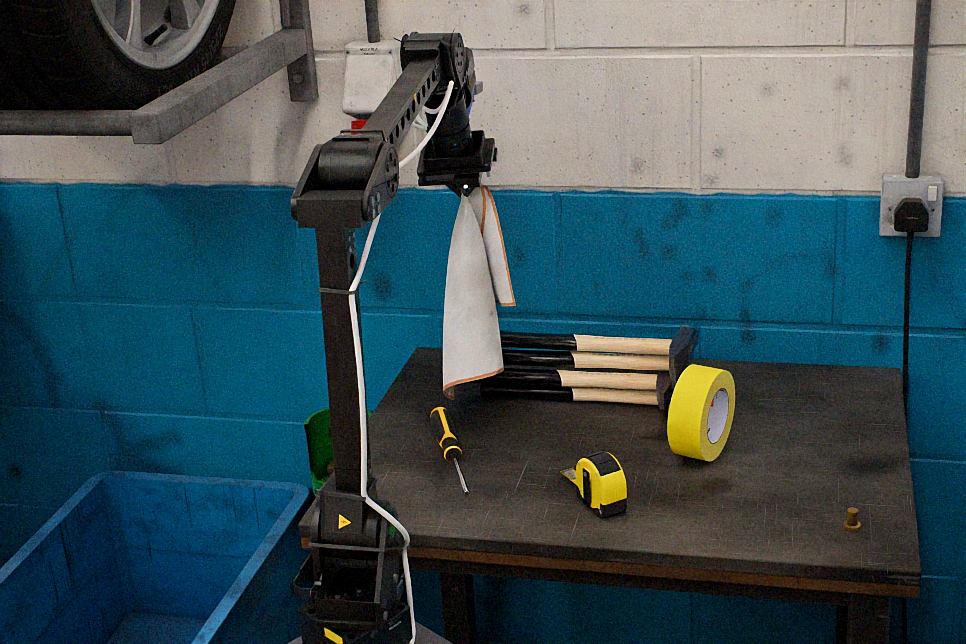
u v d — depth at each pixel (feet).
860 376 6.978
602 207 7.184
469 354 6.502
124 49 5.712
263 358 8.045
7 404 8.635
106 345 8.267
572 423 6.684
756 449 6.336
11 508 8.954
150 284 8.023
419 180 6.288
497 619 8.404
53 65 5.375
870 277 6.997
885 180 6.638
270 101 7.384
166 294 8.025
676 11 6.695
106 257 8.020
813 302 7.124
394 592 4.960
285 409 8.152
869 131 6.708
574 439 6.530
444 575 7.913
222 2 6.612
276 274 7.800
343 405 4.739
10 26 5.237
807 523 5.723
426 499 6.089
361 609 4.797
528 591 8.266
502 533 5.790
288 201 7.597
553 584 8.204
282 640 7.867
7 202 8.026
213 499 8.315
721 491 6.005
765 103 6.772
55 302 8.234
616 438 6.515
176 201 7.762
